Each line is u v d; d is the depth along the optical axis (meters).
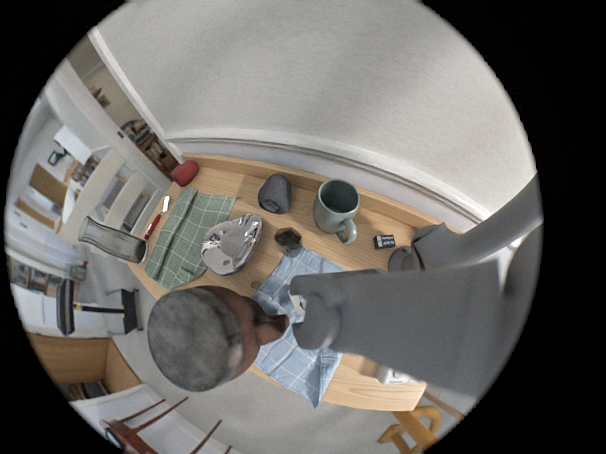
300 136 0.261
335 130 0.223
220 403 0.687
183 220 0.391
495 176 0.080
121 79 0.180
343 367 0.200
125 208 1.070
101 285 1.297
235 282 0.302
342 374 0.193
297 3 0.058
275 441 0.478
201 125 0.334
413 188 0.227
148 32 0.084
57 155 0.998
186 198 0.402
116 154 0.820
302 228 0.326
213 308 0.123
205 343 0.106
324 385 0.178
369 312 0.070
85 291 1.317
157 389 0.729
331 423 0.512
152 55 0.140
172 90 0.236
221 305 0.135
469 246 0.098
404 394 0.133
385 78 0.109
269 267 0.304
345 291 0.097
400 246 0.269
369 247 0.284
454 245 0.121
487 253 0.073
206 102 0.258
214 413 0.639
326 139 0.248
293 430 0.526
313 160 0.313
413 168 0.196
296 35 0.103
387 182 0.260
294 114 0.228
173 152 0.491
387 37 0.060
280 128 0.269
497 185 0.083
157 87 0.229
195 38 0.118
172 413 0.581
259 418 0.609
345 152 0.234
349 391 0.173
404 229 0.281
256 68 0.166
